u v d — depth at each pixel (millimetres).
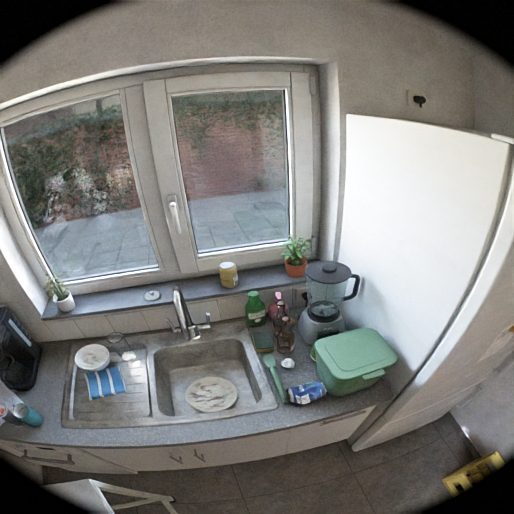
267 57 691
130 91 760
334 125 903
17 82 517
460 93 840
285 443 1078
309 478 1197
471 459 1062
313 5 557
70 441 694
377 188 805
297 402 865
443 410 1218
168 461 1016
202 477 1224
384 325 927
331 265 975
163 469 1137
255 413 857
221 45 629
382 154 728
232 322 1268
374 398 868
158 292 1178
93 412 832
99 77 657
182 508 996
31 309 1028
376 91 808
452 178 520
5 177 803
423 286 705
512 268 455
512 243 412
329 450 1371
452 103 869
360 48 690
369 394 887
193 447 898
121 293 1189
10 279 921
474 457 1065
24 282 980
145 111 820
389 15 591
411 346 786
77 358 1007
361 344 876
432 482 996
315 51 686
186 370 1220
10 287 941
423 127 540
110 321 1155
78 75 580
